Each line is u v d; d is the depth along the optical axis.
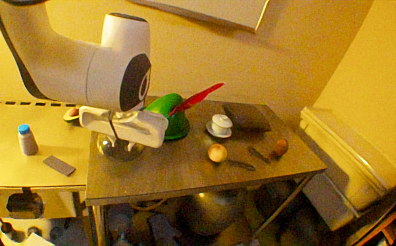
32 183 0.573
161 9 0.806
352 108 1.368
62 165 0.657
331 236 1.221
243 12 0.972
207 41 1.022
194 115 0.965
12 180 0.554
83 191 0.641
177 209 1.363
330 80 1.533
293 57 1.272
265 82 1.329
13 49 0.197
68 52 0.245
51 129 0.775
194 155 0.740
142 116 0.437
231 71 1.186
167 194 0.597
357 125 1.331
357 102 1.335
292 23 1.110
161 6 0.798
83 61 0.246
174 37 0.955
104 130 0.456
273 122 1.143
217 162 0.744
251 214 1.685
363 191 0.984
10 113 0.767
